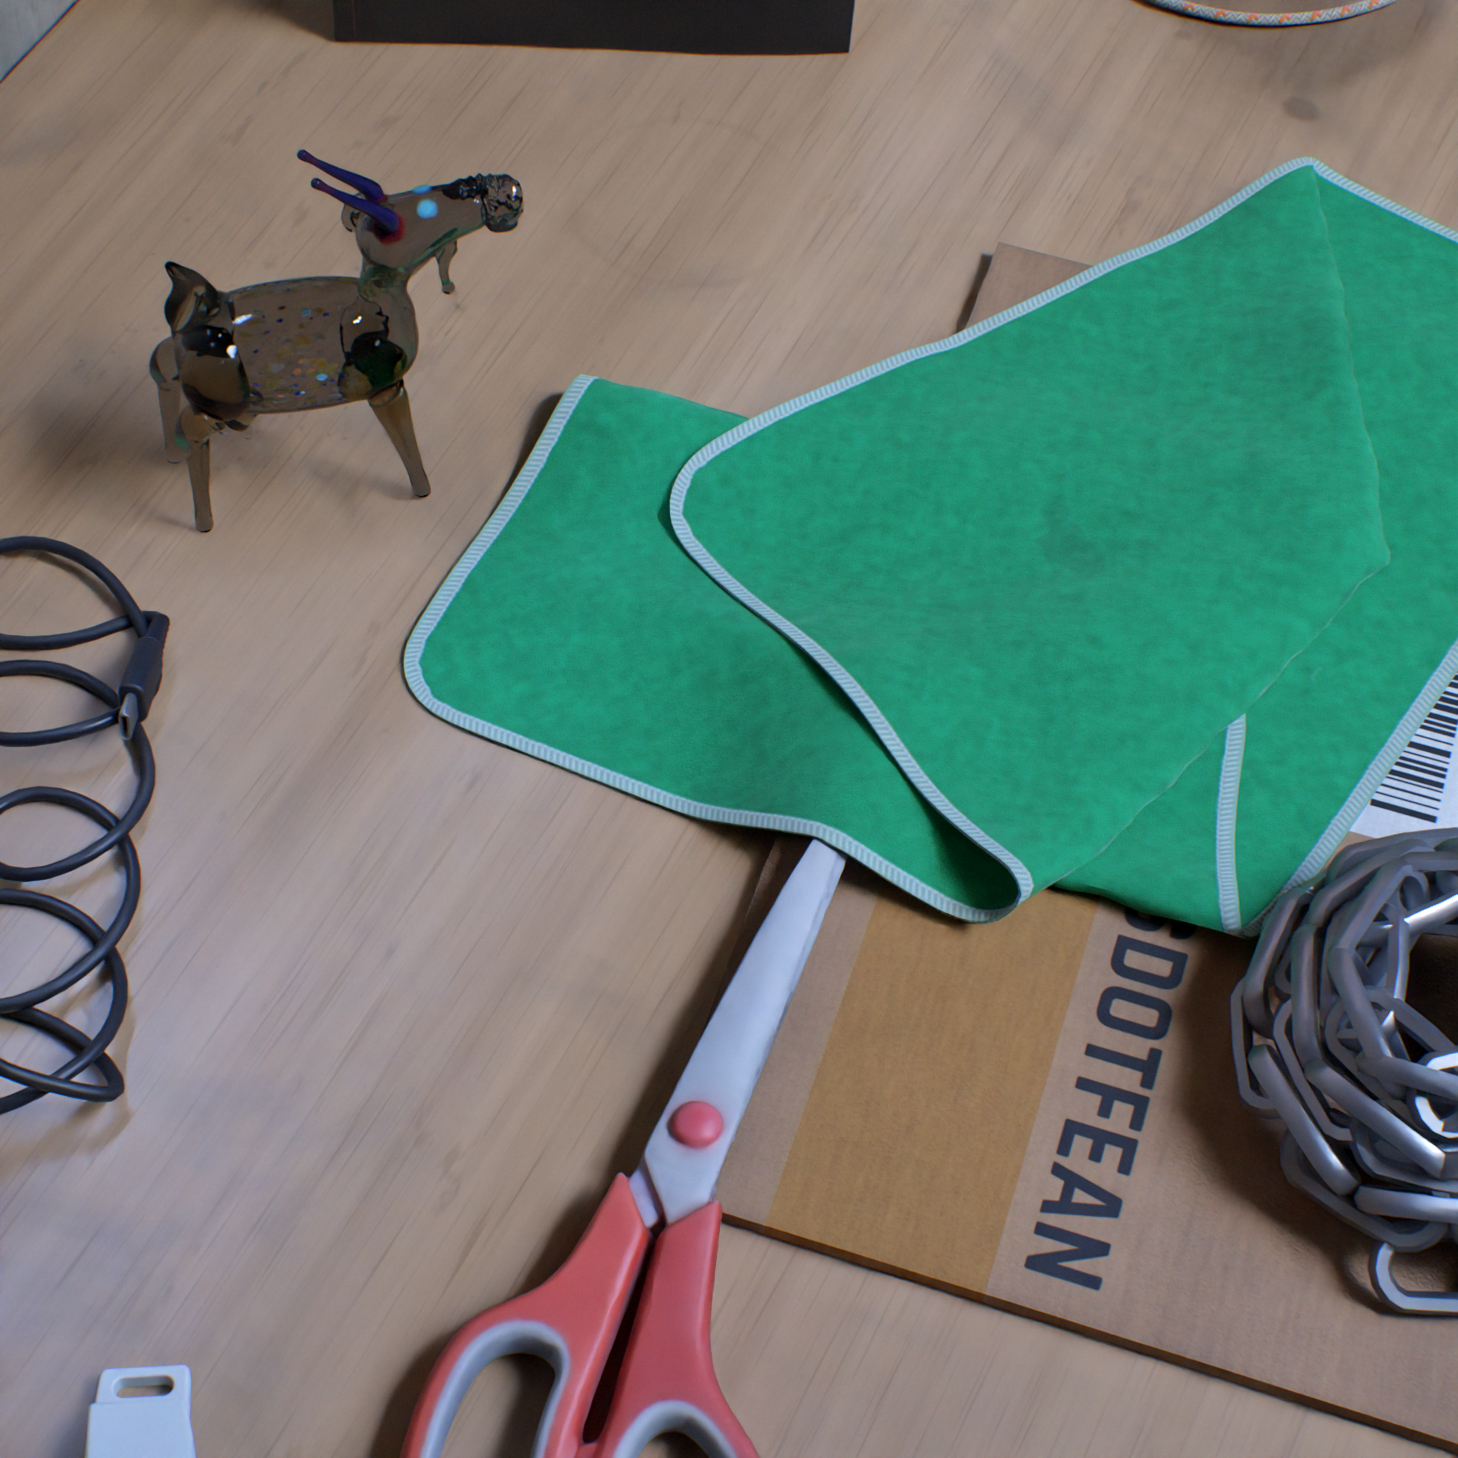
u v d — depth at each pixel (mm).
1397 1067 644
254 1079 682
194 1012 691
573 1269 643
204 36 877
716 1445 624
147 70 867
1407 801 736
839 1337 653
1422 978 707
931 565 765
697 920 712
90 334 809
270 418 795
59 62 867
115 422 791
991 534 770
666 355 815
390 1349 646
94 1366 641
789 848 719
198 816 722
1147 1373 651
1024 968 703
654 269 833
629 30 876
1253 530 765
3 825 718
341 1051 687
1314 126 878
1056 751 726
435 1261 658
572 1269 643
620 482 781
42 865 712
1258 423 792
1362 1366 650
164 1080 681
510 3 869
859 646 739
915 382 800
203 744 734
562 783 732
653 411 787
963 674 735
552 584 762
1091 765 723
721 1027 679
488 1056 688
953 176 859
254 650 751
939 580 761
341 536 773
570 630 754
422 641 753
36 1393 637
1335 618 765
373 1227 662
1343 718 747
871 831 710
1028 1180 671
